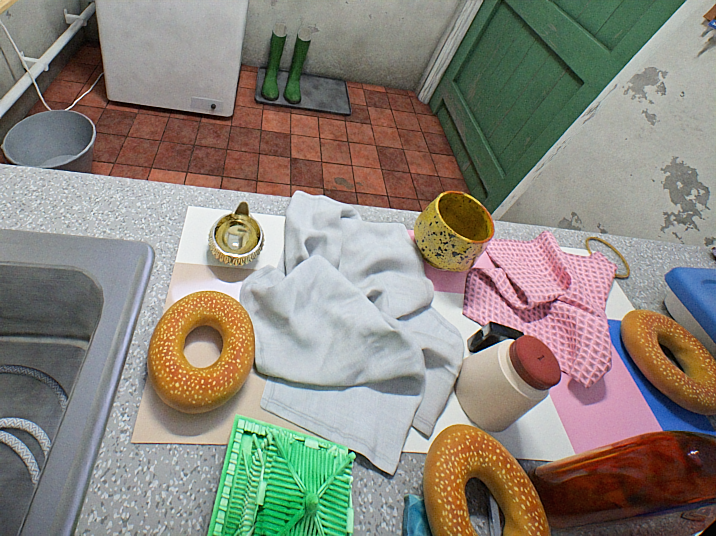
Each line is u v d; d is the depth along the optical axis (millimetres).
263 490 254
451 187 1897
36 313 490
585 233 624
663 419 438
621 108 1115
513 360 358
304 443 291
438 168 1983
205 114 1959
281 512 245
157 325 387
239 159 1777
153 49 1669
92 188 518
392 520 336
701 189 908
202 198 539
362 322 415
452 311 482
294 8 2115
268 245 503
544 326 488
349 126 2100
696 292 502
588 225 1161
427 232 498
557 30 1463
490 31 1913
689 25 982
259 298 431
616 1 1273
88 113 1816
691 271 526
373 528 330
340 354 406
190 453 342
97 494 316
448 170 1985
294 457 265
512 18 1764
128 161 1654
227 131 1898
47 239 453
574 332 463
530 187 1401
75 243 455
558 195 1279
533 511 325
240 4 1540
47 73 1867
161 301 429
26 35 1648
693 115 944
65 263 438
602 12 1316
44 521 300
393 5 2105
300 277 445
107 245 460
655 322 487
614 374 464
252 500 264
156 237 483
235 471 326
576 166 1229
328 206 559
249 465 310
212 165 1722
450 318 475
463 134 1969
